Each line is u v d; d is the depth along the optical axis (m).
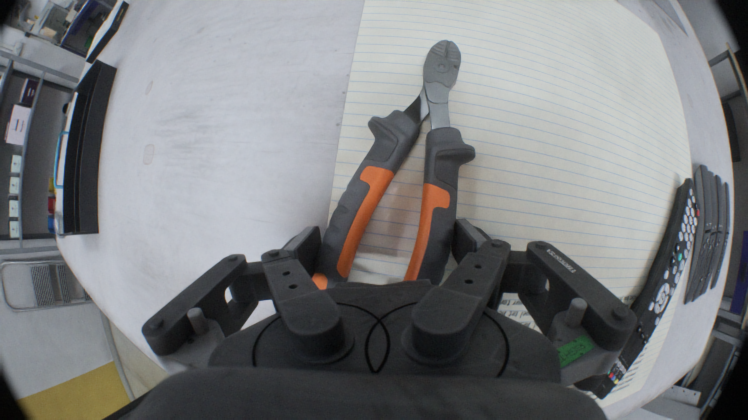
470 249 0.099
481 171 0.136
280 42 0.161
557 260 0.066
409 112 0.130
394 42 0.146
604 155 0.121
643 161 0.112
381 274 0.143
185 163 0.170
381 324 0.053
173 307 0.055
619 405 0.096
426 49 0.143
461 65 0.139
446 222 0.116
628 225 0.115
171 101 0.178
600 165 0.122
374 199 0.123
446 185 0.118
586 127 0.124
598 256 0.120
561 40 0.126
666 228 0.102
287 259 0.091
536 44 0.130
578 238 0.124
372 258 0.144
